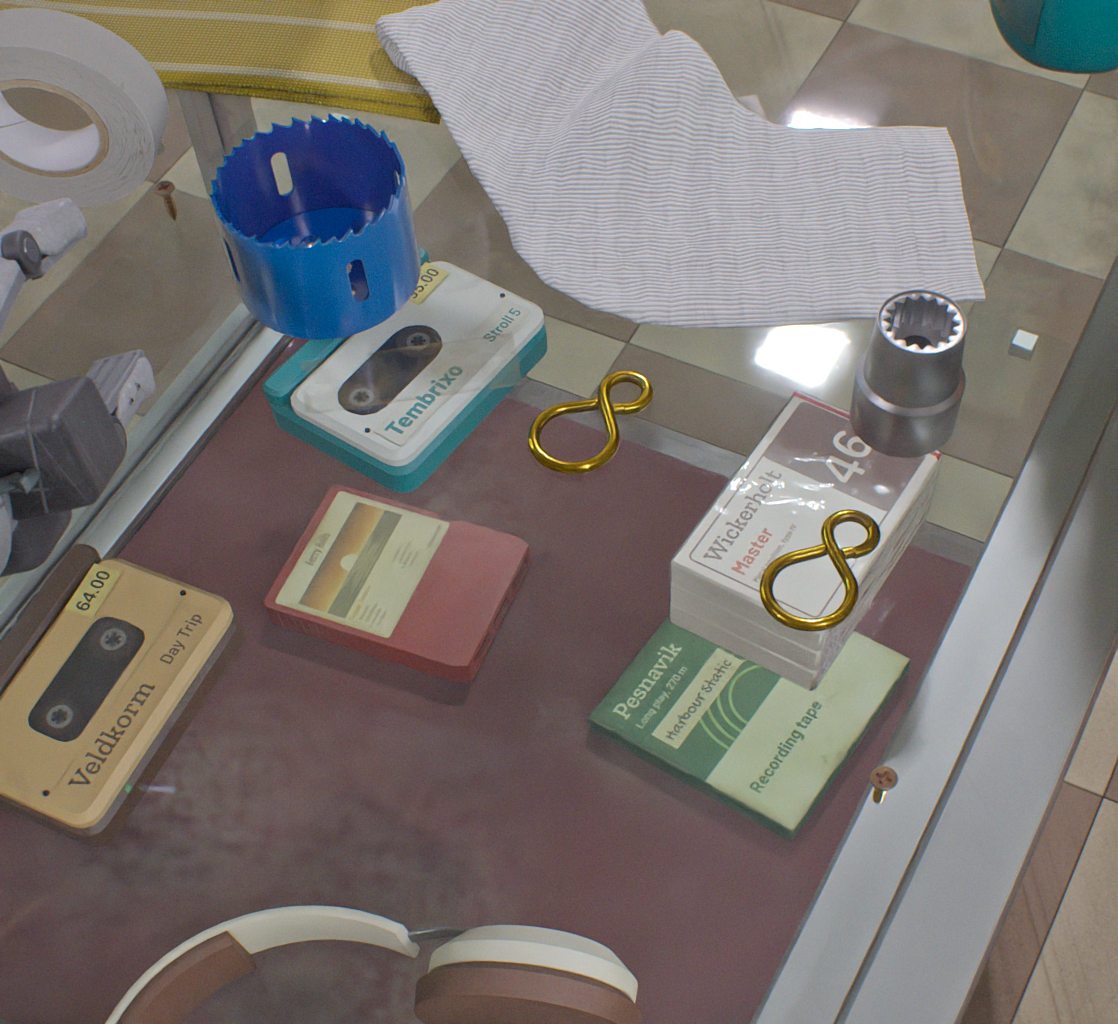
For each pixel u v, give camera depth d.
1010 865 0.406
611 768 0.941
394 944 0.625
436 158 1.908
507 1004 0.569
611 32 0.572
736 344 1.723
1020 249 1.782
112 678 0.692
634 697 0.949
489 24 0.567
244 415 1.103
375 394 0.770
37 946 0.895
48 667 0.697
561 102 0.557
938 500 1.598
